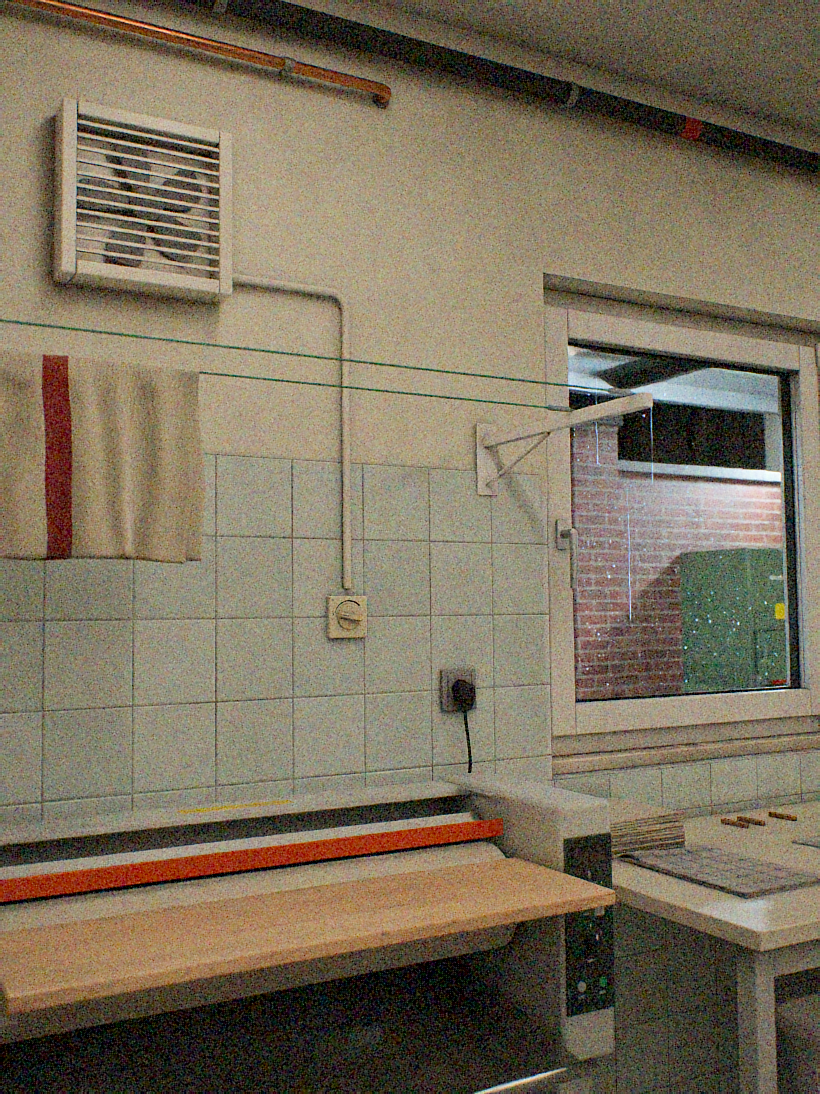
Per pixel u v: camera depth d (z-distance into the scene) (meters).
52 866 1.587
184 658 1.898
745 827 2.316
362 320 2.119
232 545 1.954
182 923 1.468
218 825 1.846
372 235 2.142
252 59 1.989
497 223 2.293
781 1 2.187
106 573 1.841
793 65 2.446
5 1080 1.531
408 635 2.120
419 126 2.212
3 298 1.792
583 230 2.406
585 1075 1.654
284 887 1.648
